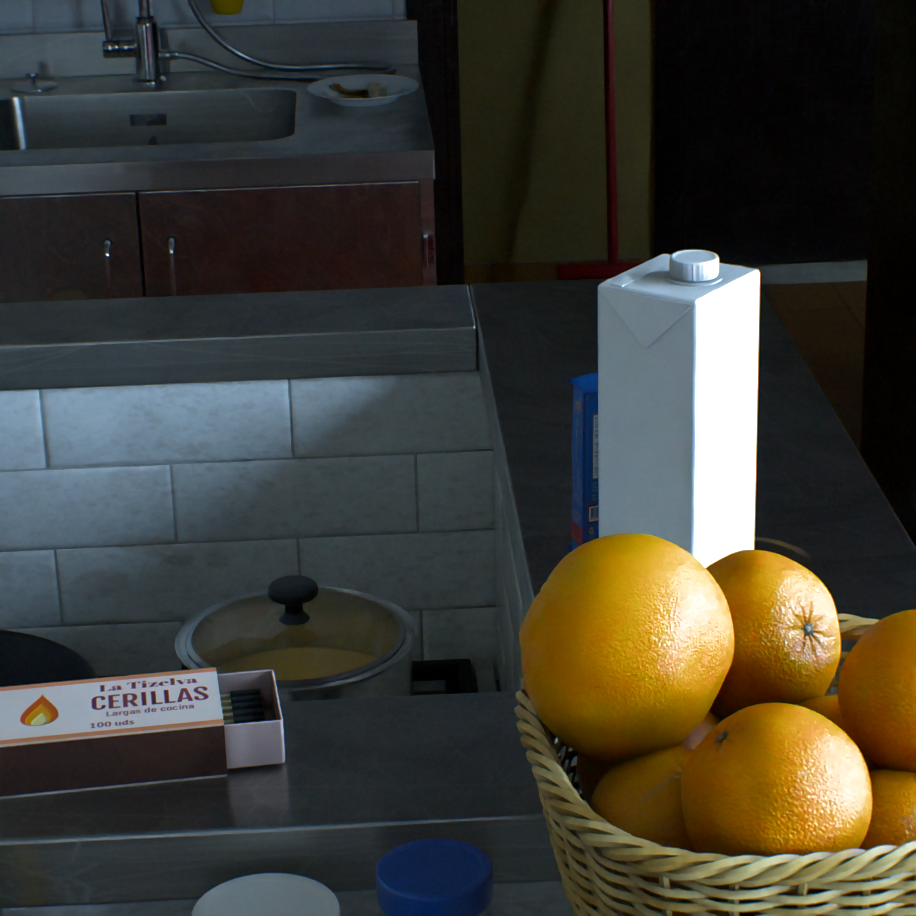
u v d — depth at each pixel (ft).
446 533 6.408
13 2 12.940
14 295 11.433
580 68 18.558
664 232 19.028
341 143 11.386
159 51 12.744
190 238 11.379
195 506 6.336
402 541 6.406
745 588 3.555
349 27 13.003
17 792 3.880
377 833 3.784
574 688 3.331
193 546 6.380
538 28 18.426
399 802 3.833
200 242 11.388
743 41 19.073
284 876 3.717
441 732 4.056
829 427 5.395
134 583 6.407
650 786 3.335
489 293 6.432
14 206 11.275
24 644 6.226
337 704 4.165
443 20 13.061
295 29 12.991
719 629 3.385
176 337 6.148
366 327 6.182
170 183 11.209
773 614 3.532
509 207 18.934
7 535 6.336
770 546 4.766
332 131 11.627
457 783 3.887
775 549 4.751
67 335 6.184
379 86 12.179
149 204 11.307
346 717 4.117
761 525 4.869
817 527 4.852
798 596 3.563
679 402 4.305
